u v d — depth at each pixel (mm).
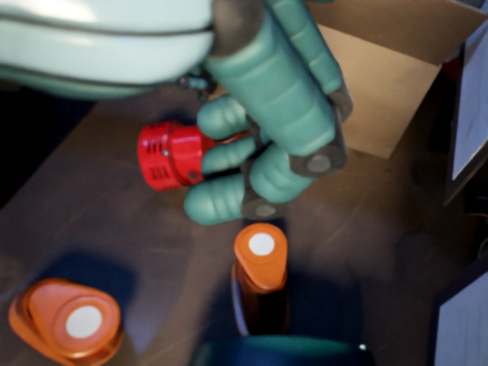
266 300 433
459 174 332
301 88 77
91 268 463
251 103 75
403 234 602
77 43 51
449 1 384
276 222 557
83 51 52
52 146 1446
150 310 456
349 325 508
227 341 328
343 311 515
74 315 374
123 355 426
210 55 66
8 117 1459
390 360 498
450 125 688
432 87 808
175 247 501
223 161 117
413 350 513
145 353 432
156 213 518
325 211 587
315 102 84
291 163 93
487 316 215
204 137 509
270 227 480
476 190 690
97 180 520
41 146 1435
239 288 464
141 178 537
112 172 531
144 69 56
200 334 457
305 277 526
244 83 71
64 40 51
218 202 105
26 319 372
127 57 54
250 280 467
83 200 501
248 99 74
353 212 599
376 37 492
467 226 643
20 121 1464
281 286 439
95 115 569
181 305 467
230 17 62
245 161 118
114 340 411
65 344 362
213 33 61
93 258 469
